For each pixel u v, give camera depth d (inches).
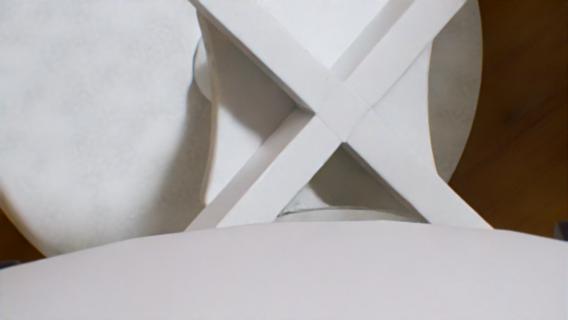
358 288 2.25
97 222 7.24
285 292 2.24
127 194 7.25
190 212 7.34
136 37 7.14
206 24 5.50
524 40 8.18
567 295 2.28
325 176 5.71
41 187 7.14
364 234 2.50
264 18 5.27
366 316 2.16
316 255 2.39
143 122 7.21
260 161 5.48
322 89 5.37
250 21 5.25
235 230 2.58
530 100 8.24
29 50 7.02
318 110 5.38
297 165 5.39
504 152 8.25
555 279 2.34
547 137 8.30
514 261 2.41
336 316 2.16
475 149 8.21
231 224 5.35
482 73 8.15
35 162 7.11
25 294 2.41
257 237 2.49
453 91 7.58
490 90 8.17
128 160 7.22
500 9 8.11
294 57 5.32
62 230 7.20
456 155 7.65
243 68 5.56
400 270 2.31
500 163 8.26
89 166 7.18
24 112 7.06
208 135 7.30
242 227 2.61
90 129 7.15
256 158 5.55
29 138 7.09
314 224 2.61
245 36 5.26
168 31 7.17
